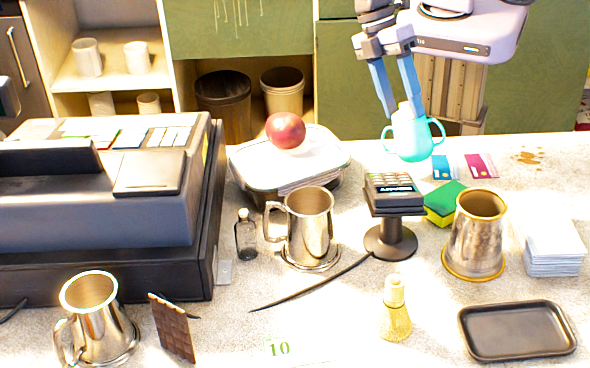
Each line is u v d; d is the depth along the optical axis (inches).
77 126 52.80
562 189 54.36
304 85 128.70
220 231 51.95
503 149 58.78
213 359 42.77
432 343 43.13
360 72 103.50
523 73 104.14
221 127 55.56
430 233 50.96
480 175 56.00
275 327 44.57
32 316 46.04
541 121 109.47
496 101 107.05
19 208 42.65
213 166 51.41
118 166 45.16
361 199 54.28
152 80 105.89
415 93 51.40
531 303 44.81
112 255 44.34
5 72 103.21
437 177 56.00
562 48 101.71
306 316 45.19
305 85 128.71
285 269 48.60
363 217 52.61
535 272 46.83
